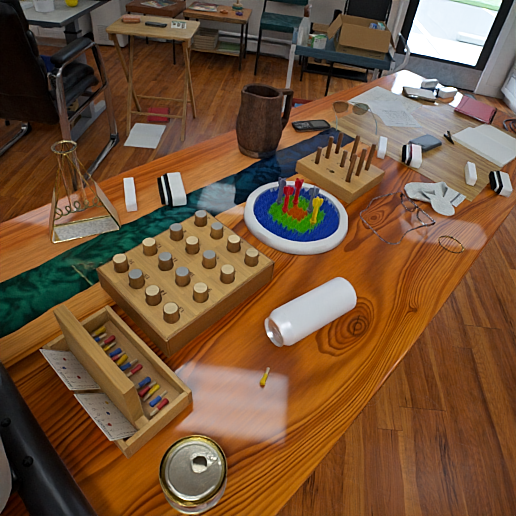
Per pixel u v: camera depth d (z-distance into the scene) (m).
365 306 0.764
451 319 1.771
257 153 1.076
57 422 0.533
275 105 0.996
